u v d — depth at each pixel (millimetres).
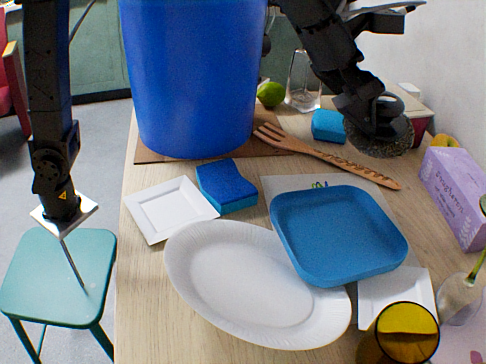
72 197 496
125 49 556
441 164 545
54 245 832
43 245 829
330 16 350
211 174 569
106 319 1161
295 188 590
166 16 461
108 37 2158
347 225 516
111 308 1199
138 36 500
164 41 489
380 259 459
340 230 507
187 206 547
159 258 469
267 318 349
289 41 1158
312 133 726
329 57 368
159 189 567
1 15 1694
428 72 756
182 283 337
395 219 536
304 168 635
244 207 548
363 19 360
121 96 2509
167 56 506
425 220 535
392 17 337
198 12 458
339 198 567
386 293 422
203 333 385
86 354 1039
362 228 511
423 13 715
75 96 2421
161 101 565
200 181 557
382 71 973
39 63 343
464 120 655
